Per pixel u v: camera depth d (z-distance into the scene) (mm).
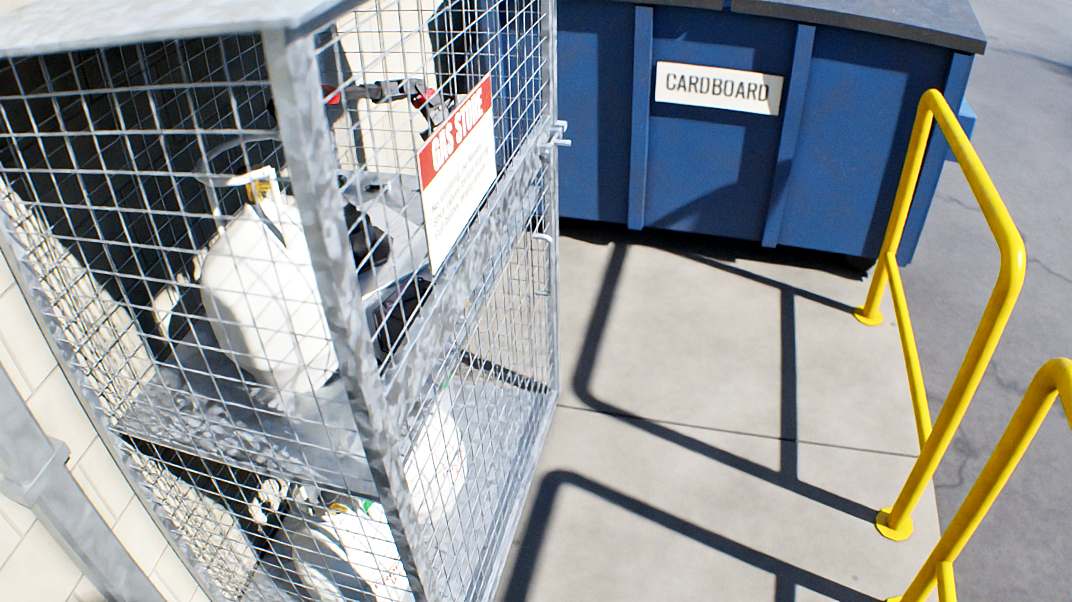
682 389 2537
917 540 2030
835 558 1996
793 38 2364
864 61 2356
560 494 2186
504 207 1522
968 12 2263
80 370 1158
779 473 2247
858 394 2517
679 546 2042
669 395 2514
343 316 869
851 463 2273
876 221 2813
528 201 1755
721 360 2653
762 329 2791
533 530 2083
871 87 2419
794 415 2441
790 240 2979
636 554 2022
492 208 1442
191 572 1597
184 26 621
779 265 3127
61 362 1121
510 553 2020
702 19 2393
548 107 1791
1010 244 1450
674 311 2870
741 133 2682
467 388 2523
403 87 1568
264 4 651
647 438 2362
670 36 2465
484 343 2714
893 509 2032
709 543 2049
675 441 2353
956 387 1680
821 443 2345
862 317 2845
